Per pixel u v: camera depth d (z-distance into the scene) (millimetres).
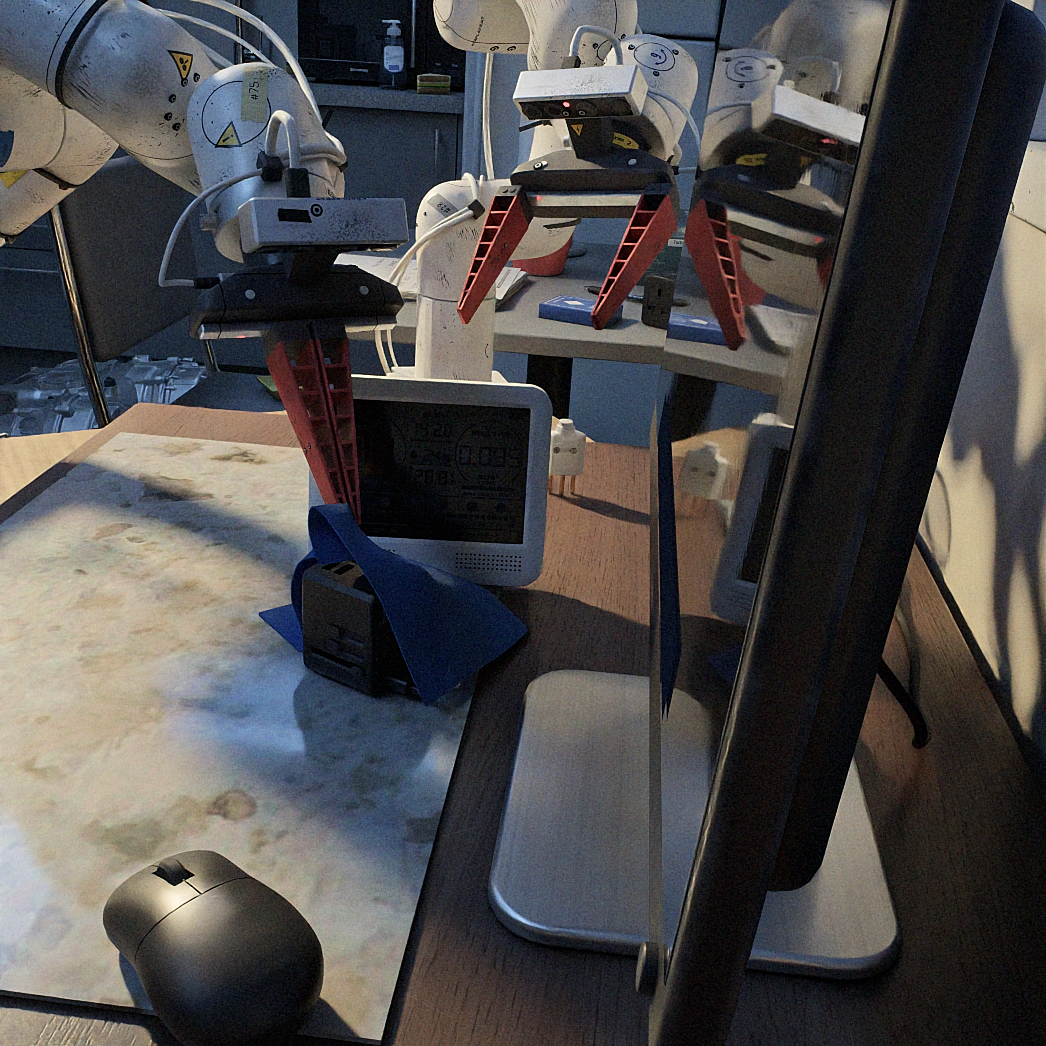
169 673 673
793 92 323
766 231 334
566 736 624
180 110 735
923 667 737
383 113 3028
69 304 1639
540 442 770
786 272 284
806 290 251
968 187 262
